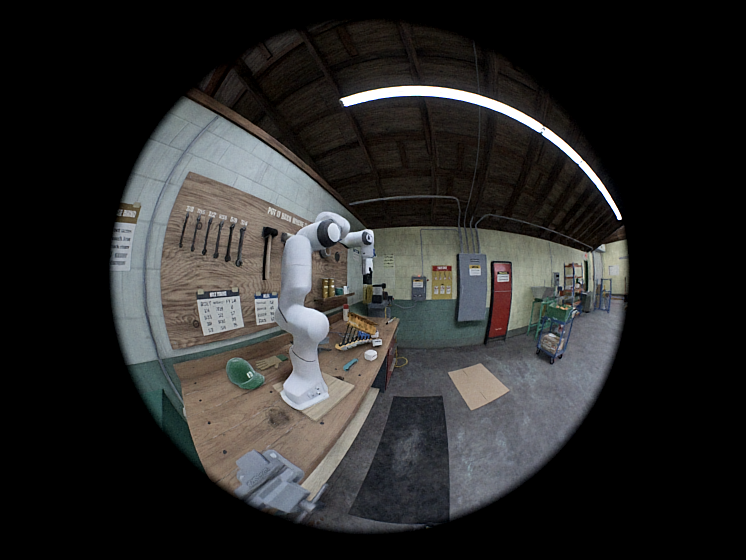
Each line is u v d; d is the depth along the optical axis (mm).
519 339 1496
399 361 2080
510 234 1862
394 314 2659
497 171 1035
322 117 809
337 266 1693
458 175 1453
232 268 508
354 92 491
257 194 610
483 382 978
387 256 2728
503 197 1421
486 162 936
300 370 390
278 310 423
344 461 284
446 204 2155
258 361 521
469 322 2189
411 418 802
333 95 505
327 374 574
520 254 1765
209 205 282
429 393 1161
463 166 1287
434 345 2387
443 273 2389
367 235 847
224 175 307
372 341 986
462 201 1923
